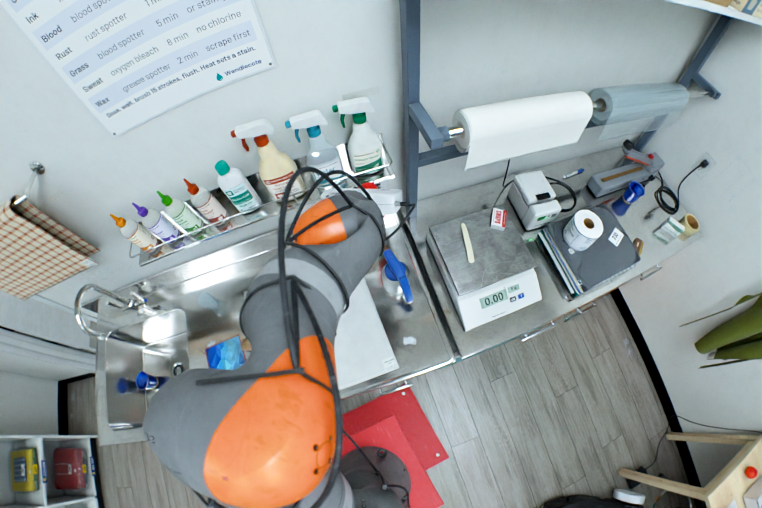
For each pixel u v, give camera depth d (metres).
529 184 1.036
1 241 0.437
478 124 0.601
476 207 1.157
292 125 0.631
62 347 1.433
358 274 0.461
